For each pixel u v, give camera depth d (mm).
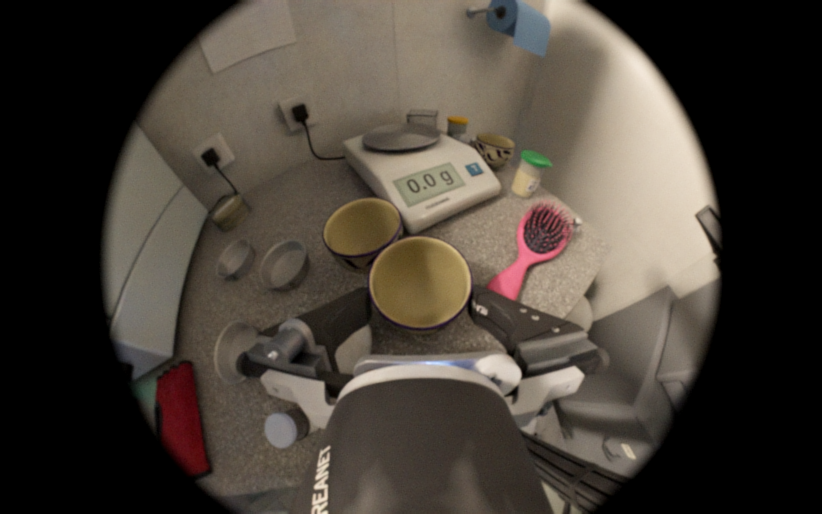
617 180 465
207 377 132
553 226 211
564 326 69
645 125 266
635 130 309
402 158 254
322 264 226
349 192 312
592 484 89
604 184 526
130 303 84
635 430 173
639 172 367
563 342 61
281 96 290
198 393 118
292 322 64
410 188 229
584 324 617
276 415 90
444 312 171
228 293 203
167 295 152
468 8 252
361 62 316
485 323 117
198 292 203
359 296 125
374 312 188
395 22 255
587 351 53
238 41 140
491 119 654
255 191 363
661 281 392
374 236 233
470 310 136
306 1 143
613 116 354
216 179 325
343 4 180
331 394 58
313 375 58
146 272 121
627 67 202
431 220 234
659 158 274
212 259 243
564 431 458
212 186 328
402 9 229
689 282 271
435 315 174
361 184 325
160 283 144
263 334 70
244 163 351
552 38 338
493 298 112
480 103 568
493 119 658
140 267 112
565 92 461
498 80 503
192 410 93
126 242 91
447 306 174
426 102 489
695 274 244
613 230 564
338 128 434
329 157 416
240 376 139
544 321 77
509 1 188
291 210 297
